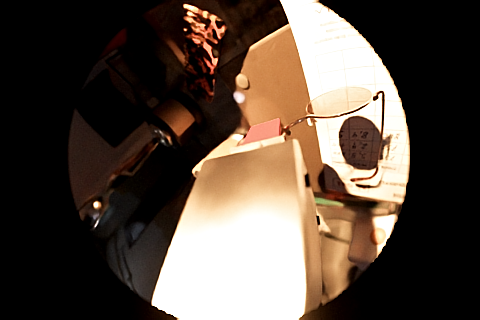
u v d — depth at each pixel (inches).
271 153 2.55
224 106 56.99
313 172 11.74
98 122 31.69
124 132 35.49
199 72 9.02
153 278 64.90
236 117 58.05
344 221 21.07
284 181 2.08
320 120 7.31
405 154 5.66
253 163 2.60
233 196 2.34
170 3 26.02
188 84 10.47
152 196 138.02
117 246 107.14
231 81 9.41
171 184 131.93
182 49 46.03
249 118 11.11
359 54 4.38
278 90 8.15
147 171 154.35
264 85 8.38
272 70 7.45
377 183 7.91
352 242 10.39
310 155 10.54
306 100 7.68
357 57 4.50
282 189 2.02
